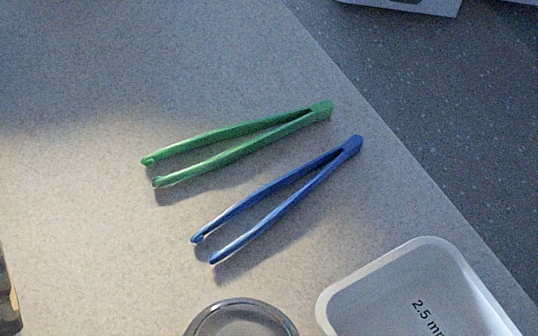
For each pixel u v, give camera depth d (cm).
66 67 63.1
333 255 58.0
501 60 171.1
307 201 59.7
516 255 151.1
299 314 55.8
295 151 61.5
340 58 167.7
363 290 55.3
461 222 60.0
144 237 57.4
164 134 61.2
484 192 156.5
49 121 60.9
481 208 154.9
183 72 63.8
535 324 56.9
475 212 154.4
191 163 60.3
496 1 178.4
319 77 64.7
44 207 57.7
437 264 56.6
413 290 56.9
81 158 59.7
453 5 169.0
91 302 54.9
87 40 64.4
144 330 54.4
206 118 62.1
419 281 57.3
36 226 57.0
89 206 58.1
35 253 56.1
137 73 63.4
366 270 54.3
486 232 152.7
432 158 158.9
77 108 61.6
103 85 62.7
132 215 58.0
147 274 56.2
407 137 160.6
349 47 169.1
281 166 60.8
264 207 59.2
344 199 60.0
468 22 174.9
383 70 167.3
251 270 57.0
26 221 57.1
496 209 155.1
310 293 56.6
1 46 63.5
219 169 60.3
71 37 64.4
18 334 53.5
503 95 167.1
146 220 58.0
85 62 63.5
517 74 169.9
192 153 60.7
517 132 163.3
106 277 55.8
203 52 64.8
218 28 66.0
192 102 62.7
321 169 61.0
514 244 152.1
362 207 59.9
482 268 58.5
